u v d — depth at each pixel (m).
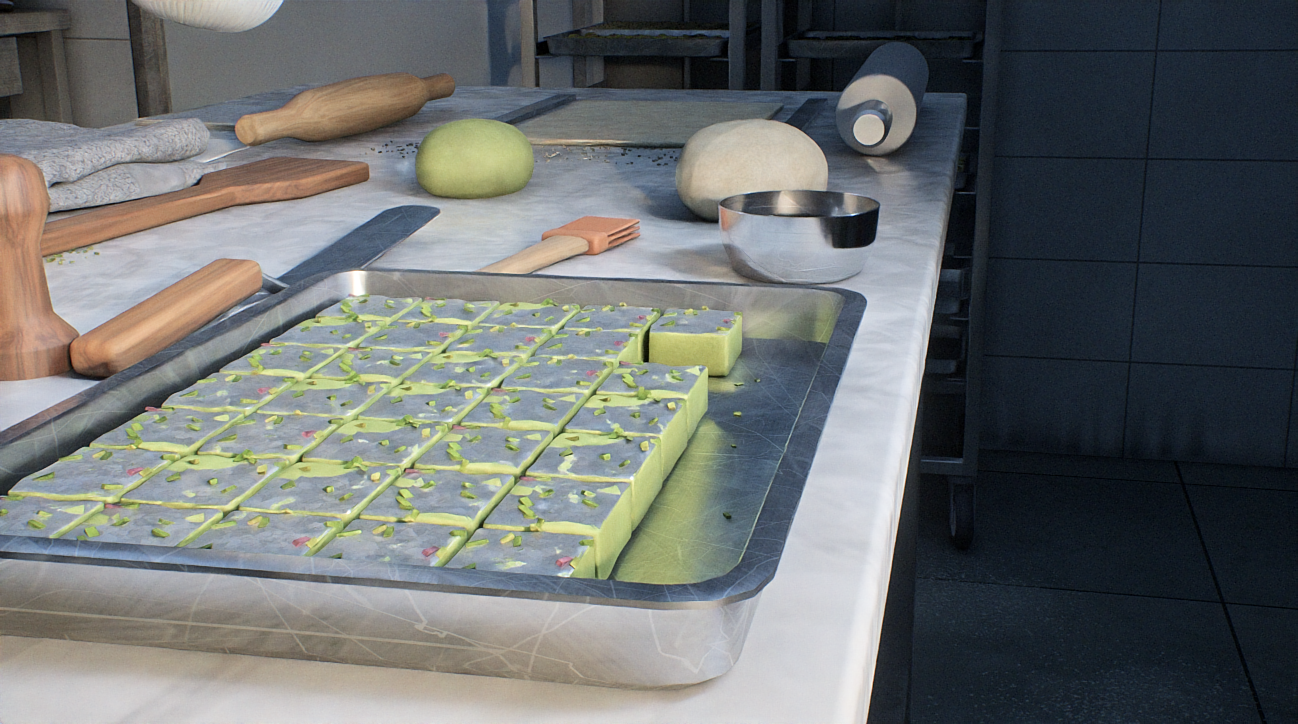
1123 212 2.999
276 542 0.399
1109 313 3.055
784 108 1.536
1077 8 2.919
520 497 0.430
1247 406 3.050
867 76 1.199
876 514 0.475
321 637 0.373
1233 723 2.097
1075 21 2.925
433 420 0.499
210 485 0.440
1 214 0.607
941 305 2.600
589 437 0.481
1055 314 3.076
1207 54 2.895
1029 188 3.022
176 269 0.820
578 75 3.144
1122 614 2.421
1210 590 2.509
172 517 0.417
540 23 3.205
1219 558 2.635
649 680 0.358
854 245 0.773
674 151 1.240
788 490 0.409
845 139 1.214
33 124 1.116
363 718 0.354
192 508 0.428
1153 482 2.990
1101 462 3.101
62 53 3.332
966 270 2.797
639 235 0.900
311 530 0.407
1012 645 2.317
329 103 1.273
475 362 0.562
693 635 0.354
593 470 0.451
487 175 1.021
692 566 0.427
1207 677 2.222
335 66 3.320
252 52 3.349
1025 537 2.723
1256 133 2.915
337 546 0.396
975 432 2.626
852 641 0.392
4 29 3.114
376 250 0.823
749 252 0.776
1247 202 2.950
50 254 0.852
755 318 0.643
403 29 3.268
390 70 3.297
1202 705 2.144
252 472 0.450
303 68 3.335
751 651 0.385
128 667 0.380
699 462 0.510
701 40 2.556
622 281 0.653
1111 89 2.944
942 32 2.699
